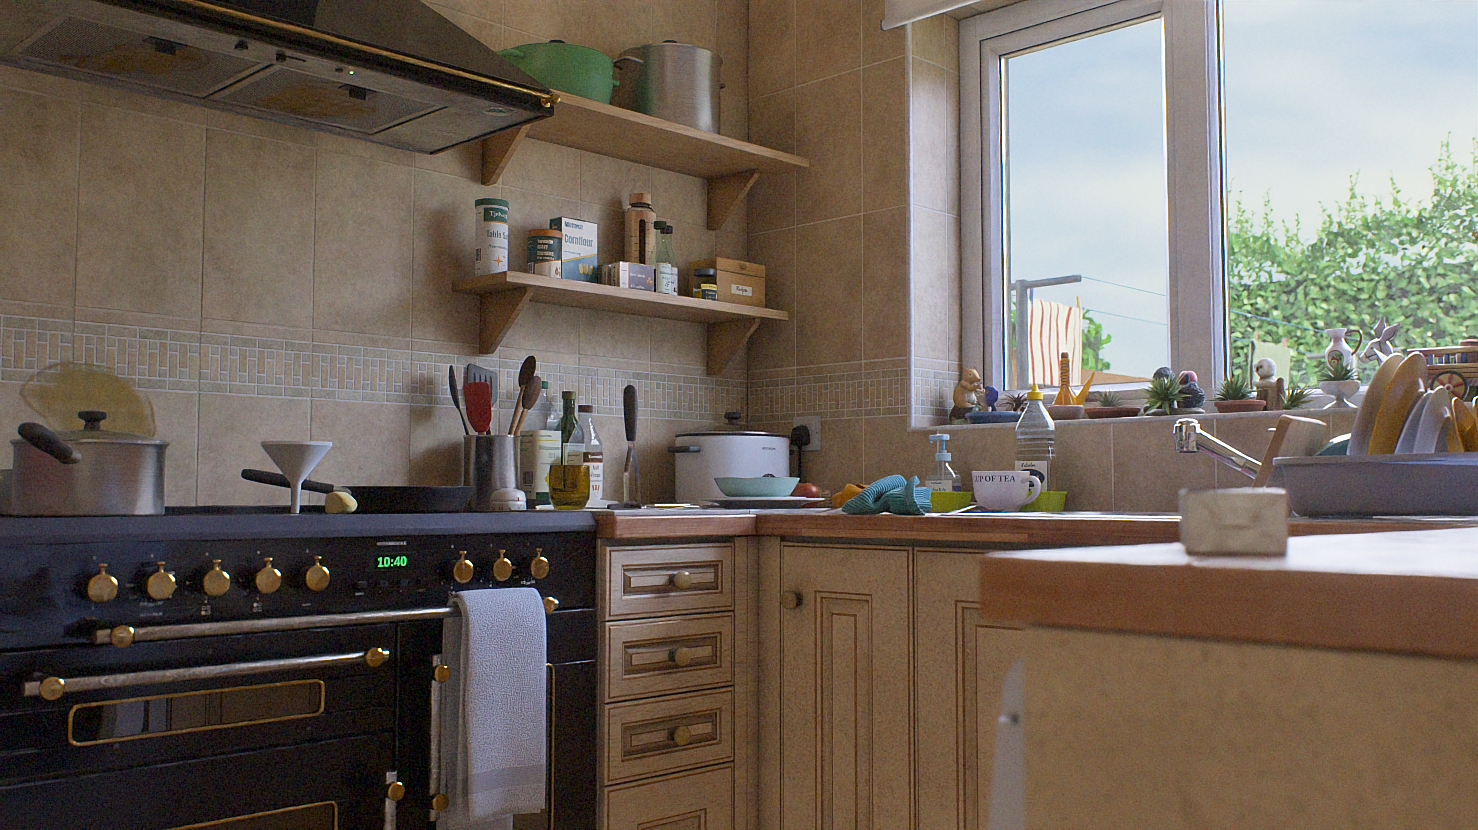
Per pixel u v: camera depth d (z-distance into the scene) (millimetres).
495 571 2152
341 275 2627
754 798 2576
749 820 2563
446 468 2781
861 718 2420
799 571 2533
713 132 3037
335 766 1970
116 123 2331
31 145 2230
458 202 2831
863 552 2424
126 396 2321
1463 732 620
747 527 2555
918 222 3115
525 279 2701
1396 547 932
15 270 2203
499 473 2708
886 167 3147
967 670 2266
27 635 1684
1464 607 618
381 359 2683
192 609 1834
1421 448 1895
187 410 2398
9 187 2202
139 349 2341
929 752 2301
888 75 3155
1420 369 1979
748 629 2584
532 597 2150
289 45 2119
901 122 3121
